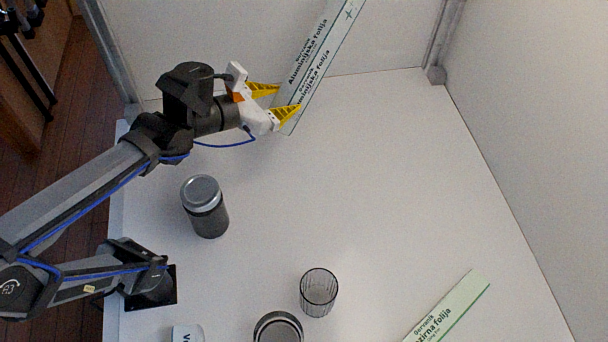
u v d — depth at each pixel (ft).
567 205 2.288
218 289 2.504
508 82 2.663
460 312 2.297
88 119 6.524
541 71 2.335
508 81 2.661
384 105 3.390
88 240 5.336
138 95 3.193
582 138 2.104
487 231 2.754
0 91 5.290
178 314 2.412
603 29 1.849
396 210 2.836
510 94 2.663
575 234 2.252
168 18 2.787
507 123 2.747
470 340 2.350
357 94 3.455
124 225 2.734
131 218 2.765
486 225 2.780
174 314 2.411
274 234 2.720
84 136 6.325
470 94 3.154
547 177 2.427
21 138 5.823
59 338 4.618
